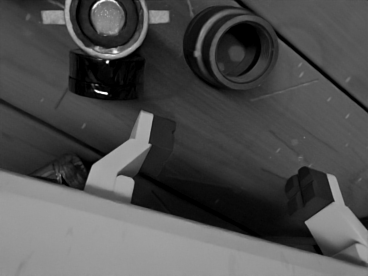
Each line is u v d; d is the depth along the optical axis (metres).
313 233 0.142
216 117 0.242
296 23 0.229
